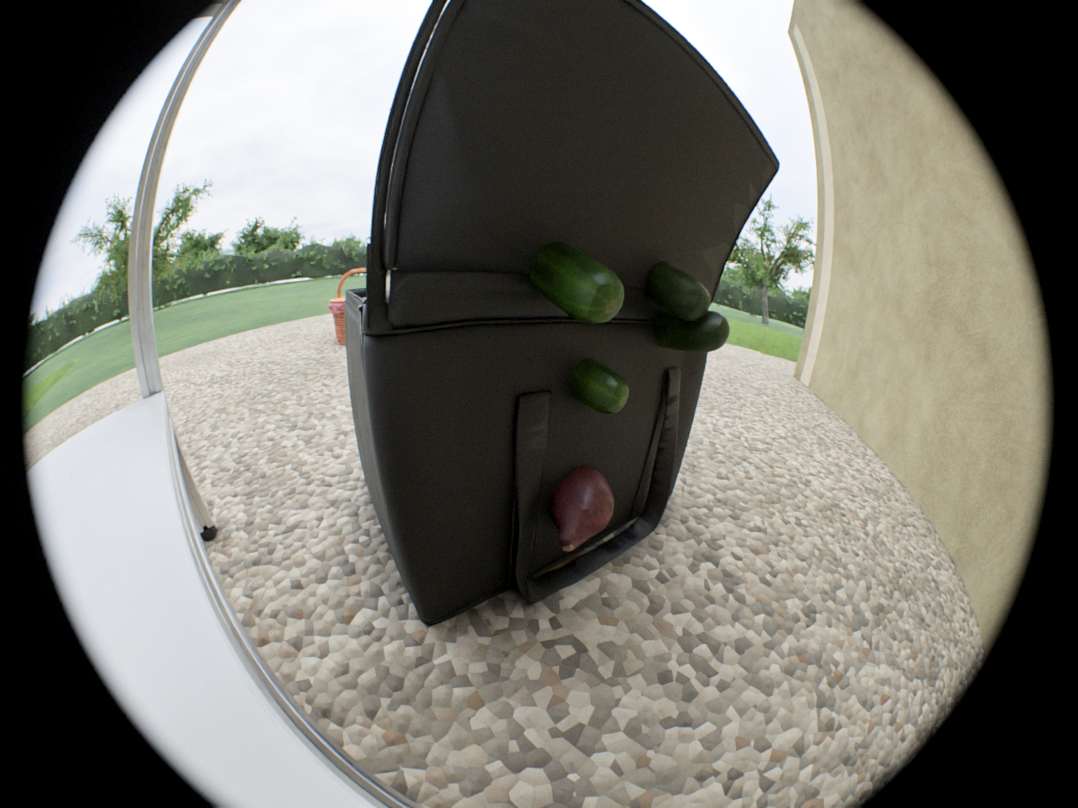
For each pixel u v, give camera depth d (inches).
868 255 29.75
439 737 6.11
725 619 10.89
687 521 17.67
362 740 5.15
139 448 3.98
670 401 15.18
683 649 9.78
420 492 8.37
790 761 3.19
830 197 40.39
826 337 48.55
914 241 16.30
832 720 3.89
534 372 10.03
